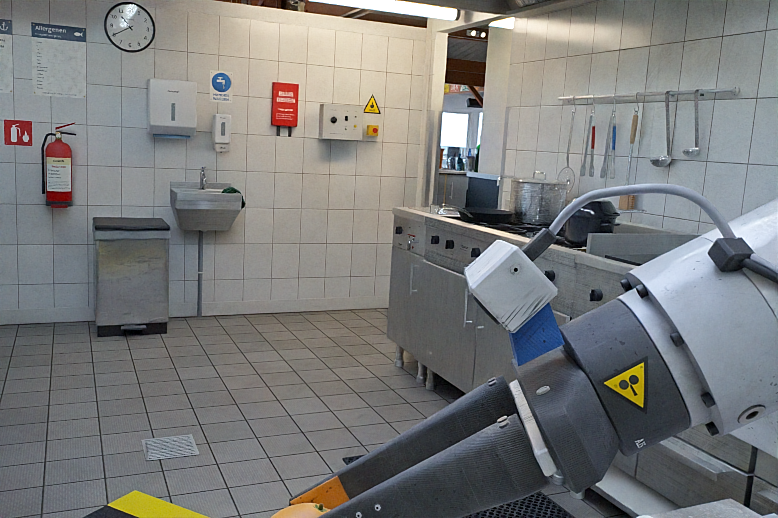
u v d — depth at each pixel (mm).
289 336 4576
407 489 292
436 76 5205
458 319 3307
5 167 4330
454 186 7439
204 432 3042
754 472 1903
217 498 2500
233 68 4769
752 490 1909
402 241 3905
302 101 4992
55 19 4307
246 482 2627
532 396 290
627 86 3390
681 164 3097
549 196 3503
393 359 4219
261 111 4890
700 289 286
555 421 264
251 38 4783
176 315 4883
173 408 3284
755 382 278
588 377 293
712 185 2949
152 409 3258
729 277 284
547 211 3515
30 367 3719
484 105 5958
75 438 2911
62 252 4536
